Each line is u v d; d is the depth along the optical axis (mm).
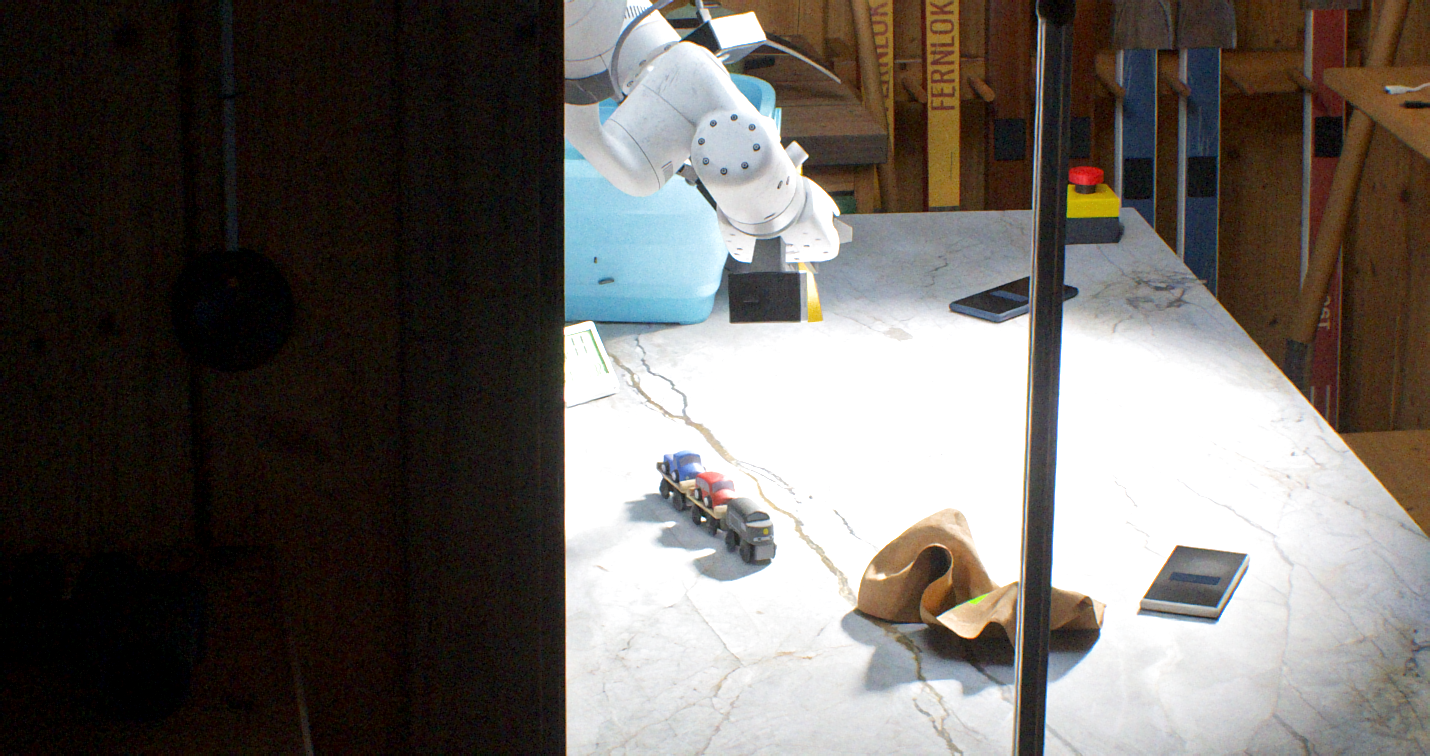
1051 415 2572
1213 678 3068
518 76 1834
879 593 3174
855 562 3318
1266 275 5317
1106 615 3201
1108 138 5211
